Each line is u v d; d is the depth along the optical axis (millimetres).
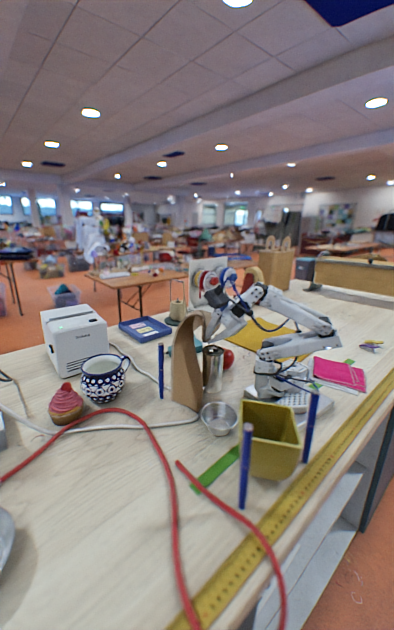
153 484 404
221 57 2731
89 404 573
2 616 267
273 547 330
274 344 547
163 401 582
